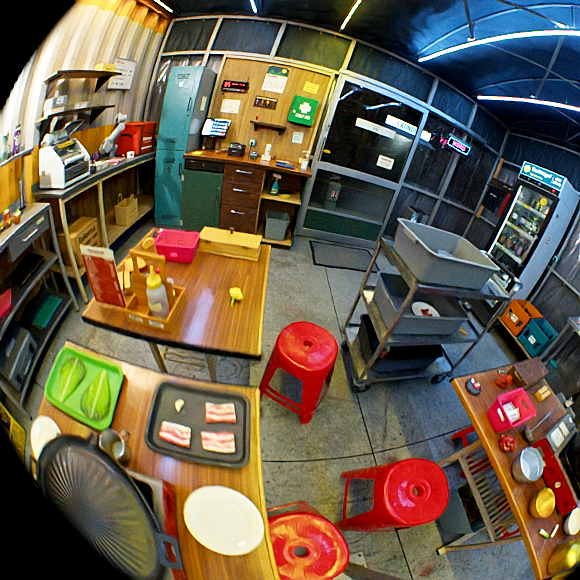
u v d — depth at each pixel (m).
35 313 0.518
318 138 2.494
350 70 2.084
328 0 1.205
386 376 1.307
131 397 0.338
